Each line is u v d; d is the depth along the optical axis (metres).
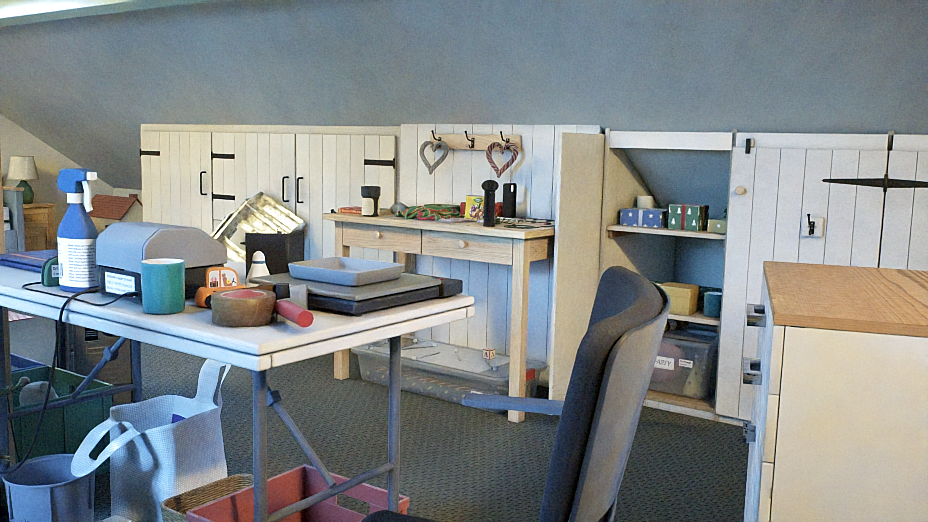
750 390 3.304
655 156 3.655
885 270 2.108
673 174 3.742
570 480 0.915
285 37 3.816
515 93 3.580
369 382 3.855
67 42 4.696
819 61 2.763
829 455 1.517
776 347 1.524
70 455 2.225
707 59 2.947
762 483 1.558
